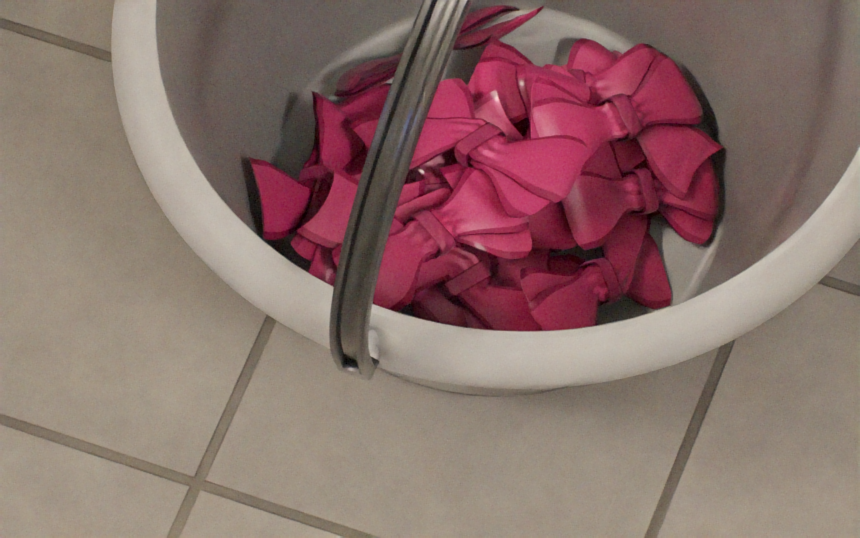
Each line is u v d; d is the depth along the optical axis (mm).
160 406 1019
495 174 950
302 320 756
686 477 1010
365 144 964
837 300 1031
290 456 1013
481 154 951
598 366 751
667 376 1022
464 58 1049
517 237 962
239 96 940
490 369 750
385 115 635
